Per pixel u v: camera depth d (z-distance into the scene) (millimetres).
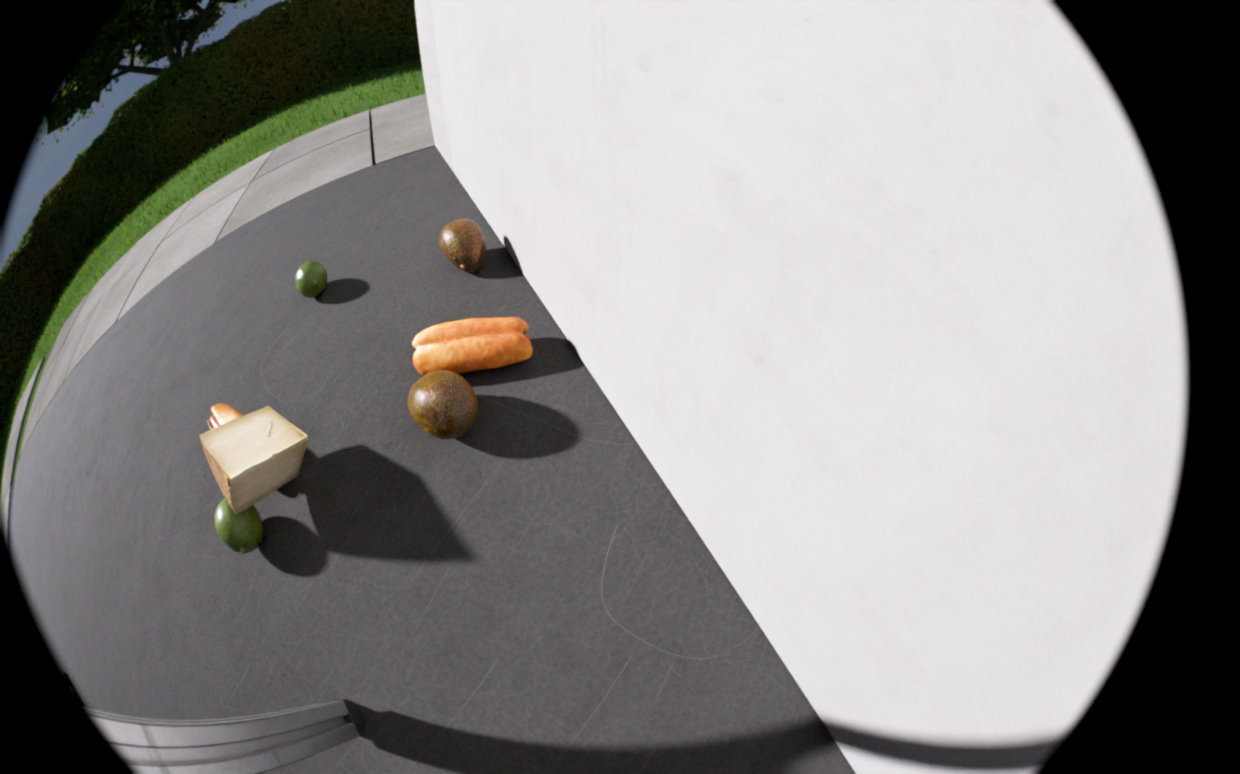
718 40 108
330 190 791
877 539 137
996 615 64
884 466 127
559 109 251
